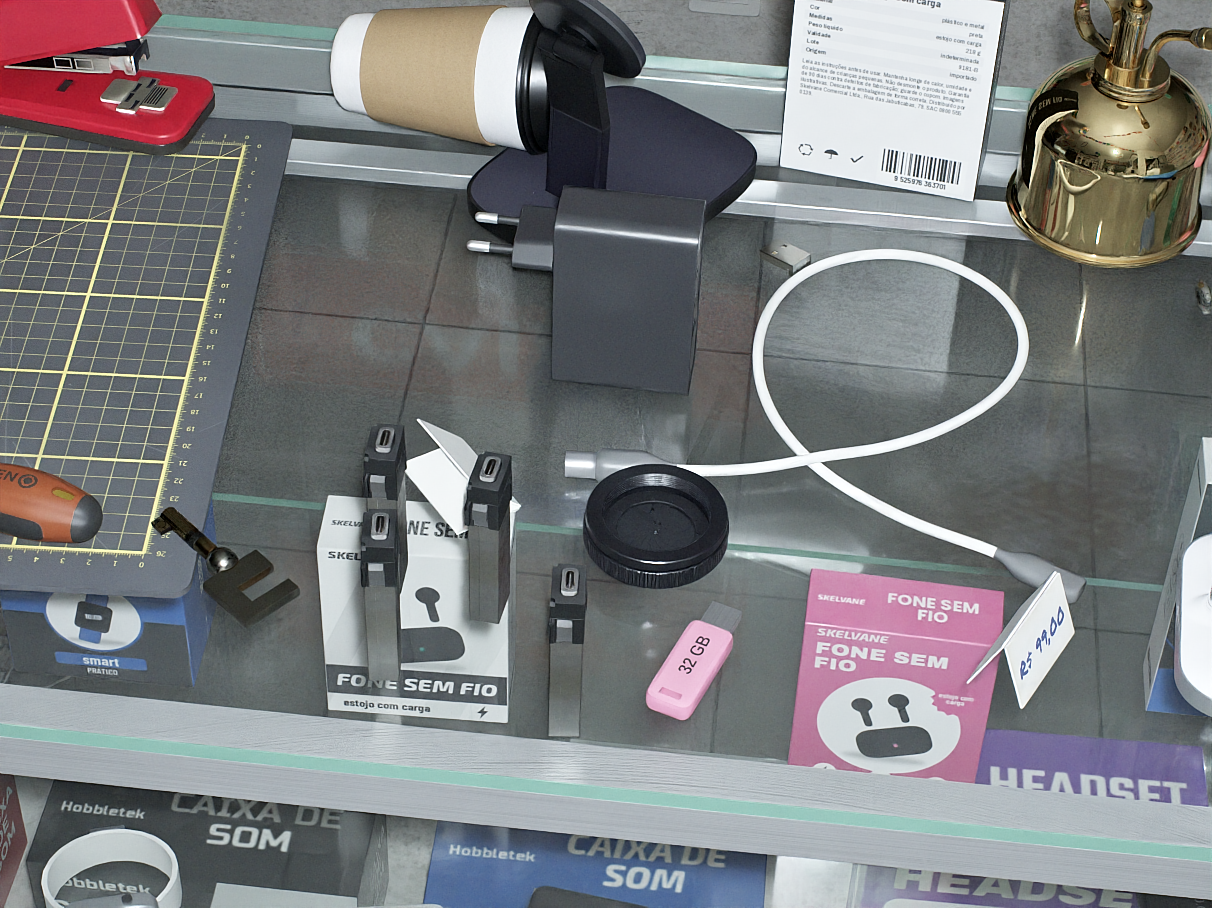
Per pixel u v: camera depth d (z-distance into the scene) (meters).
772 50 2.579
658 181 1.116
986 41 1.072
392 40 1.104
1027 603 0.929
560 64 1.052
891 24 1.078
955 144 1.111
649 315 0.997
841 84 1.106
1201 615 0.928
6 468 0.945
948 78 1.089
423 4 2.587
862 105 1.110
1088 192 1.077
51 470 0.982
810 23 1.089
